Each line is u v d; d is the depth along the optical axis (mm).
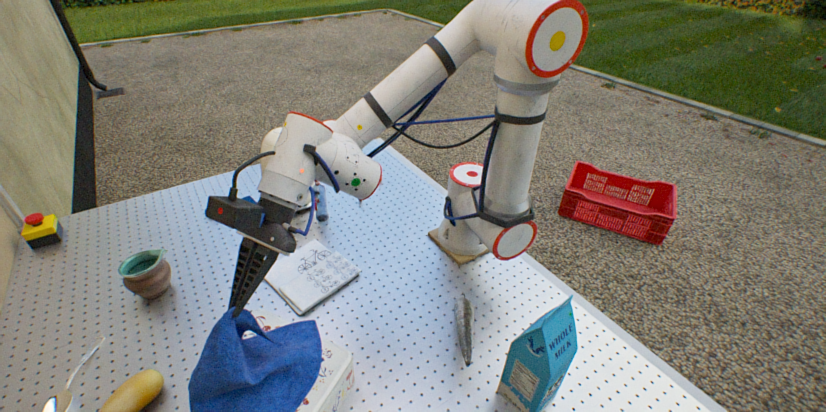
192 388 615
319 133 616
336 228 1146
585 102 4046
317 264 1004
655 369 792
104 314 894
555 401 738
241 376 603
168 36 6143
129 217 1183
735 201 2633
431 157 3096
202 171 2907
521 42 597
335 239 1107
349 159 659
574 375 780
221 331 594
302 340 728
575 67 4915
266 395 639
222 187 1317
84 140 2929
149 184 2762
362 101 746
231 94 4175
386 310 907
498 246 847
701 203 2612
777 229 2396
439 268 1017
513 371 684
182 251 1064
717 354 1703
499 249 854
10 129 1643
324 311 904
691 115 3791
